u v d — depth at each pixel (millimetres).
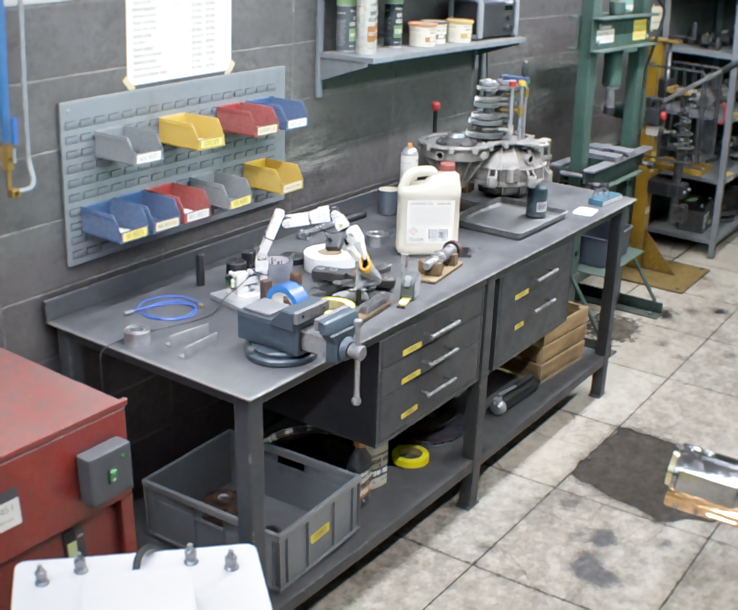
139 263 2959
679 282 5833
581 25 4410
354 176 3757
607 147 4952
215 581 1740
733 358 4835
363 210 3698
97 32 2612
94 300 2813
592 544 3332
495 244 3457
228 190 3083
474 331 3224
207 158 3074
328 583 3100
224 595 1704
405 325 2863
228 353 2538
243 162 3215
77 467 2117
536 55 4744
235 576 1757
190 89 2940
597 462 3867
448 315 3058
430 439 3542
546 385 4039
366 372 2823
